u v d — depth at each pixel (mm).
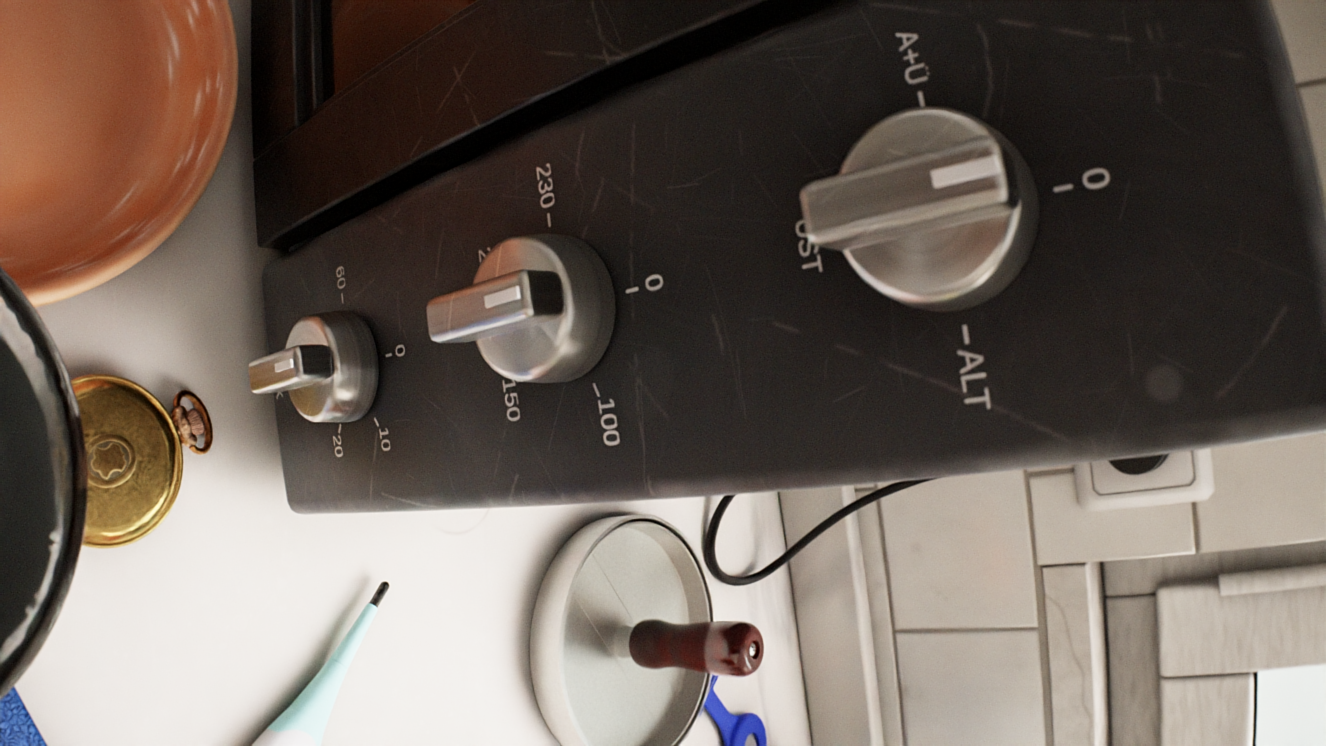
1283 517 382
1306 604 421
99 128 201
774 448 137
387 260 195
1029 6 108
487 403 176
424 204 186
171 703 205
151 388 217
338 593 262
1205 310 97
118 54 207
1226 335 96
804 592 535
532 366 148
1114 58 101
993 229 101
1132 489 423
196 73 223
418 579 292
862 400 127
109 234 198
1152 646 498
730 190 139
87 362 200
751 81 135
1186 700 467
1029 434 113
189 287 231
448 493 186
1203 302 97
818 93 128
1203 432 99
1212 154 95
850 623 517
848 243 106
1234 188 94
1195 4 94
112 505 190
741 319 139
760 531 516
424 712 283
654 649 356
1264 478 389
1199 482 401
